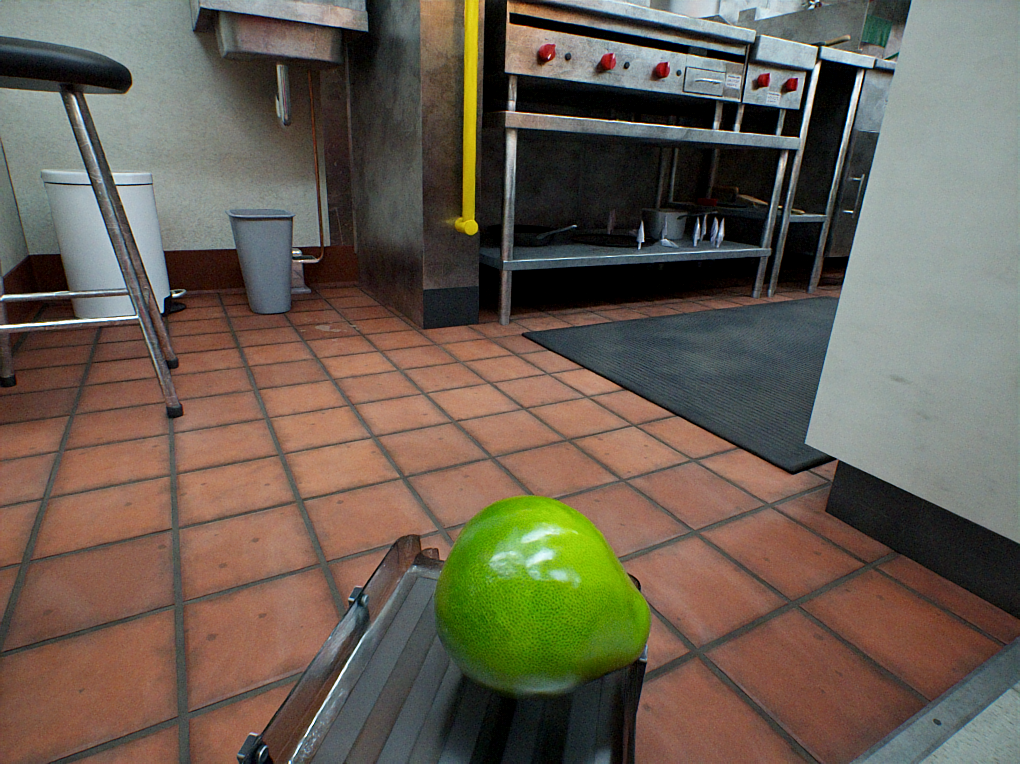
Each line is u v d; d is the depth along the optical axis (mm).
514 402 1252
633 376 1406
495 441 1071
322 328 1700
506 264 1748
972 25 655
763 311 2119
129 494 858
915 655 635
